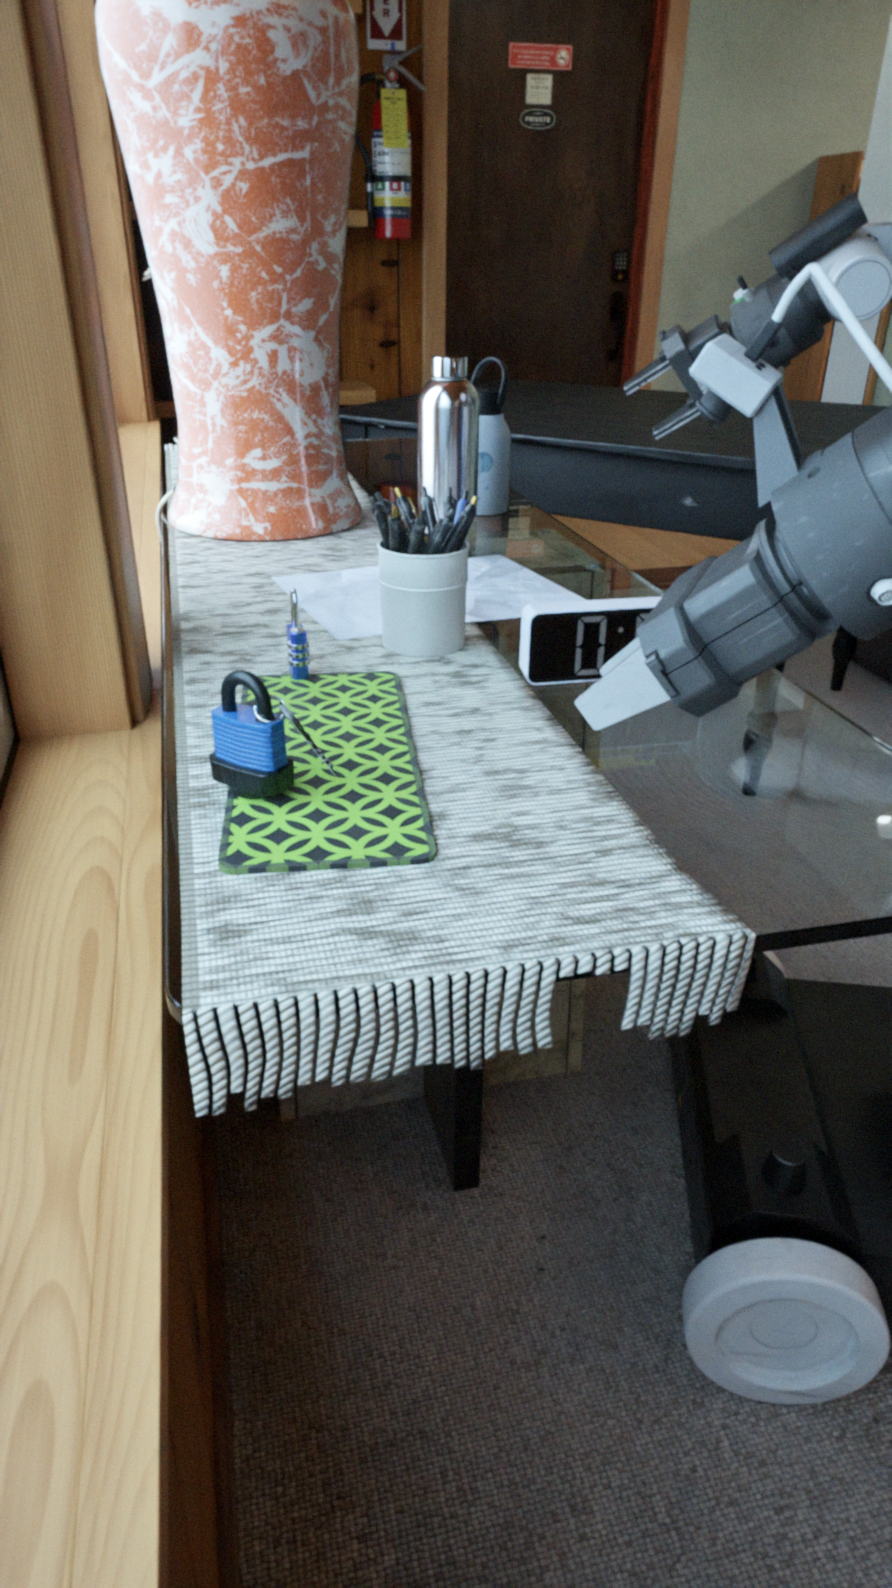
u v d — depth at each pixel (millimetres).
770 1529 994
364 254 3020
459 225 4304
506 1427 1073
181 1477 666
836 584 459
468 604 1034
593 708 557
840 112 4373
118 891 651
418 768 696
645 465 2122
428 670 870
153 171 1089
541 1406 1093
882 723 2678
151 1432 357
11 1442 354
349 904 557
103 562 802
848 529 449
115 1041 529
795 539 463
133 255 2241
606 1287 1216
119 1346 384
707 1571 963
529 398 2718
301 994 473
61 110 697
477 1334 1162
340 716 772
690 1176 1232
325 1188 1338
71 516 782
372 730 750
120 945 601
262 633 950
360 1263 1241
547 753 728
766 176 4416
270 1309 1187
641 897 560
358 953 508
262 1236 1273
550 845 615
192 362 1186
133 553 899
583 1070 1534
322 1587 948
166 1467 364
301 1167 1368
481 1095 1266
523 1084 1507
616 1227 1290
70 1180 451
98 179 2144
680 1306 1196
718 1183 1117
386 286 3072
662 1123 1443
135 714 881
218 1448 993
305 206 1112
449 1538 983
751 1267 1025
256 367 1173
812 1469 1043
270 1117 1446
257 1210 1307
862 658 2997
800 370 4693
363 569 1140
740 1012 1362
